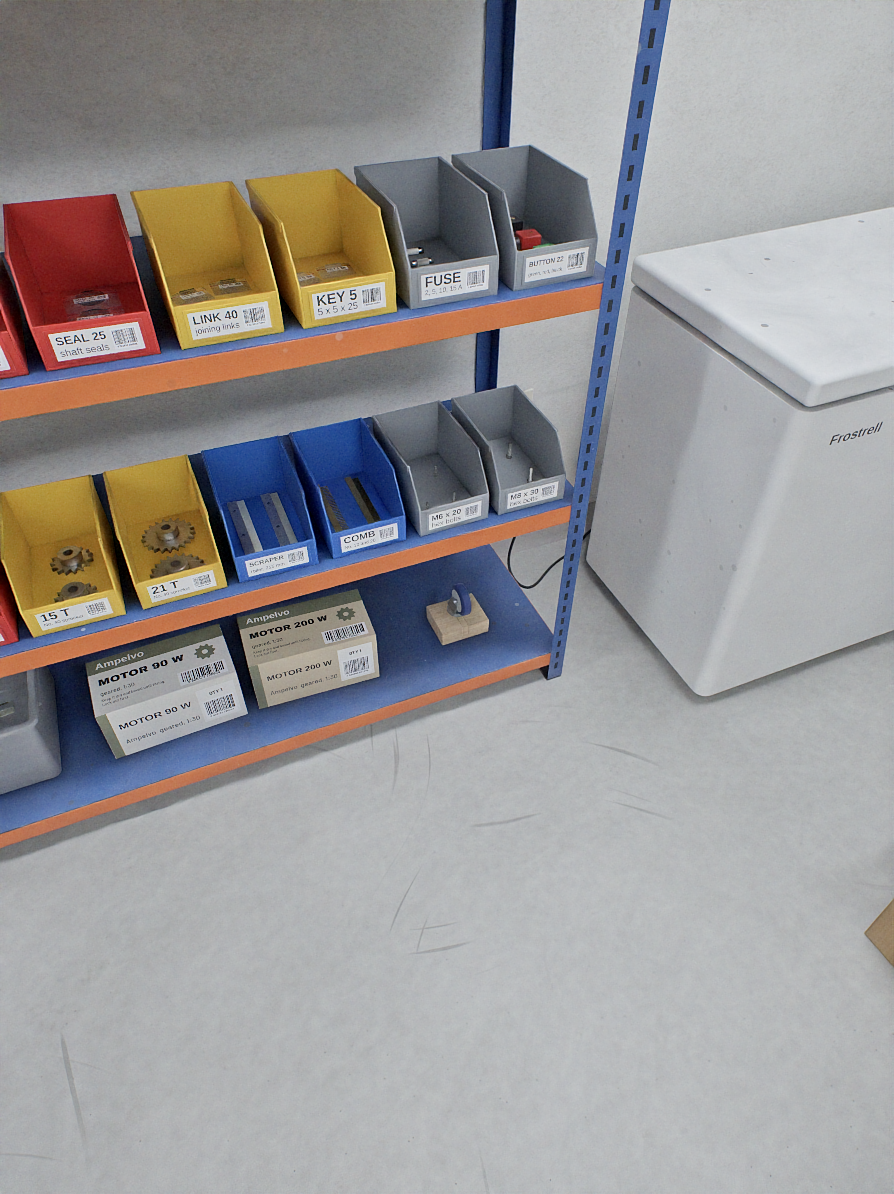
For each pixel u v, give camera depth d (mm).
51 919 1494
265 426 1686
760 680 1913
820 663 1954
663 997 1400
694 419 1556
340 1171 1223
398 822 1636
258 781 1704
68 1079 1311
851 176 1871
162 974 1424
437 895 1526
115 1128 1263
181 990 1405
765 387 1358
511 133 1495
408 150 1441
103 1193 1207
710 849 1599
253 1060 1328
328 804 1665
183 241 1201
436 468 1584
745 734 1800
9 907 1511
